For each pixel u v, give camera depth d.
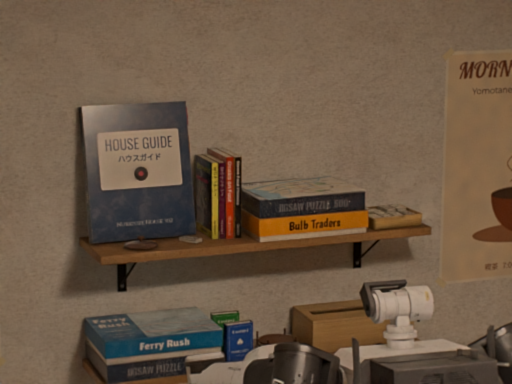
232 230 3.157
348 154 3.379
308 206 3.149
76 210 3.158
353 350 2.496
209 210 3.154
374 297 2.614
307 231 3.160
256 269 3.351
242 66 3.235
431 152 3.461
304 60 3.288
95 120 3.094
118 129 3.112
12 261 3.128
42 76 3.069
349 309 3.420
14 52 3.036
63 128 3.110
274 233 3.131
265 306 3.379
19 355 3.178
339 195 3.171
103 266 3.209
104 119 3.102
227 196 3.136
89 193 3.084
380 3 3.330
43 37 3.053
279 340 3.279
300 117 3.314
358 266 3.445
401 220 3.258
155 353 3.084
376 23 3.337
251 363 2.618
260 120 3.278
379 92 3.376
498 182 3.547
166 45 3.158
